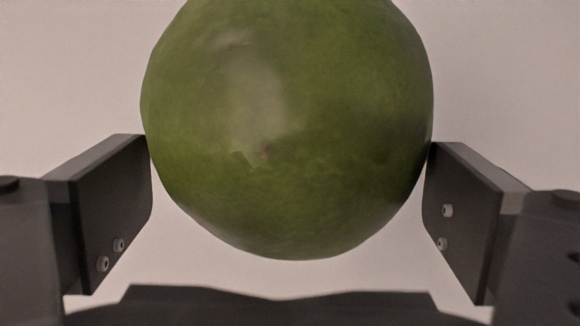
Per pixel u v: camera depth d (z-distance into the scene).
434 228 0.102
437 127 0.257
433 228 0.103
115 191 0.089
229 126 0.078
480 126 0.258
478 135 0.257
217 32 0.080
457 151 0.096
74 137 0.252
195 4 0.090
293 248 0.092
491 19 0.263
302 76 0.076
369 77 0.078
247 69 0.076
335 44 0.077
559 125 0.259
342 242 0.094
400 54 0.083
